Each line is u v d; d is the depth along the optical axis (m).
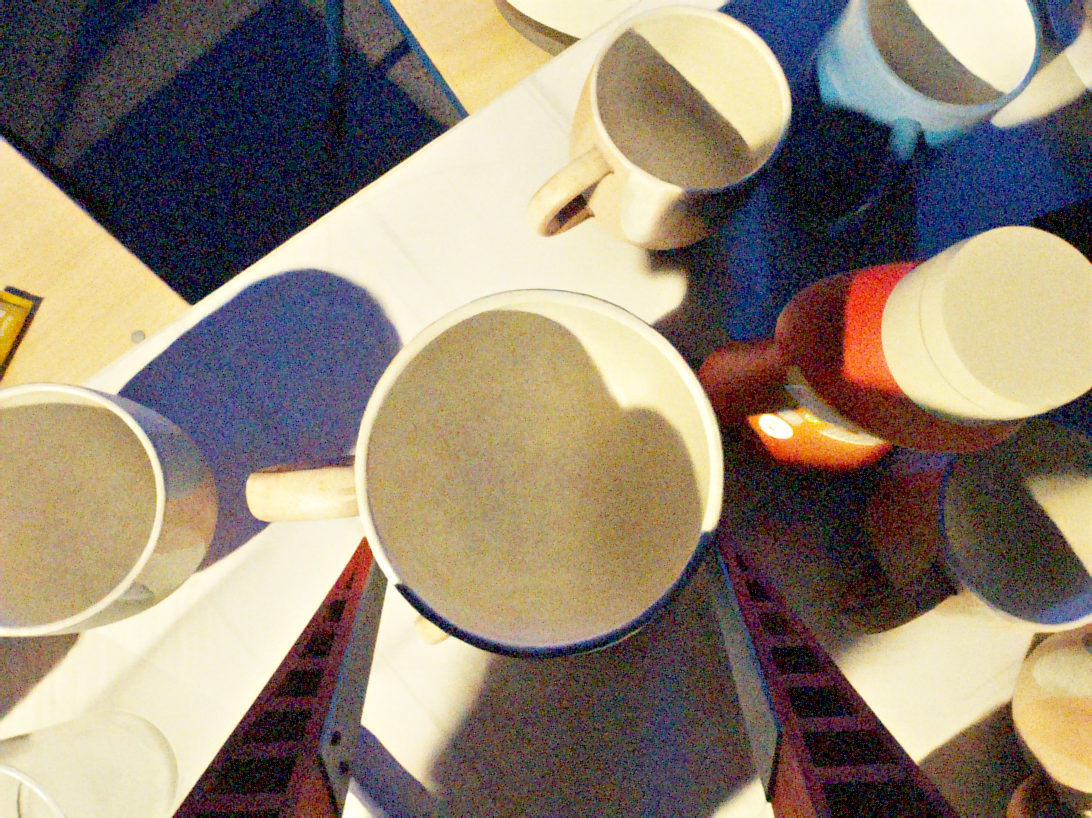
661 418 0.246
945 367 0.212
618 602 0.211
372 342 0.374
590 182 0.327
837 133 0.363
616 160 0.323
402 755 0.344
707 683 0.364
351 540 0.357
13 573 0.318
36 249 0.644
